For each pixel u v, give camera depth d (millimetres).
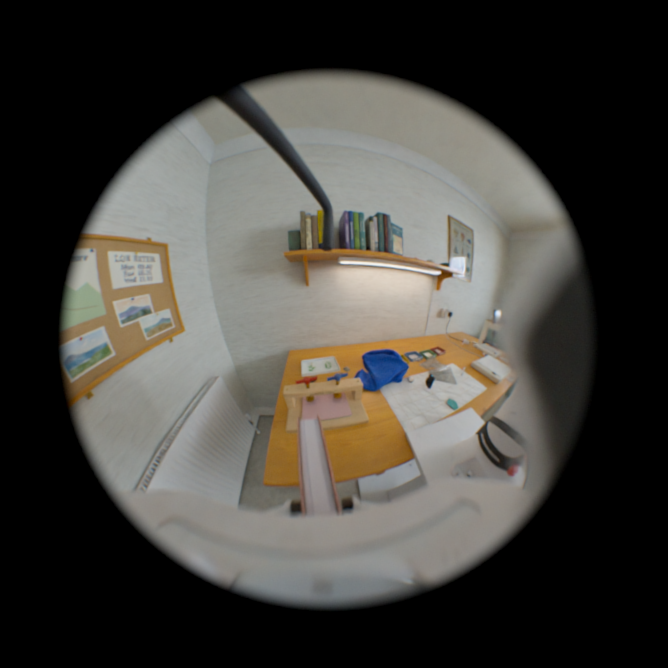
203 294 596
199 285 552
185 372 440
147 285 227
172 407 319
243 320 797
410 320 977
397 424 367
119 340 131
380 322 947
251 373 970
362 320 921
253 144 265
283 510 51
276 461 272
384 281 825
